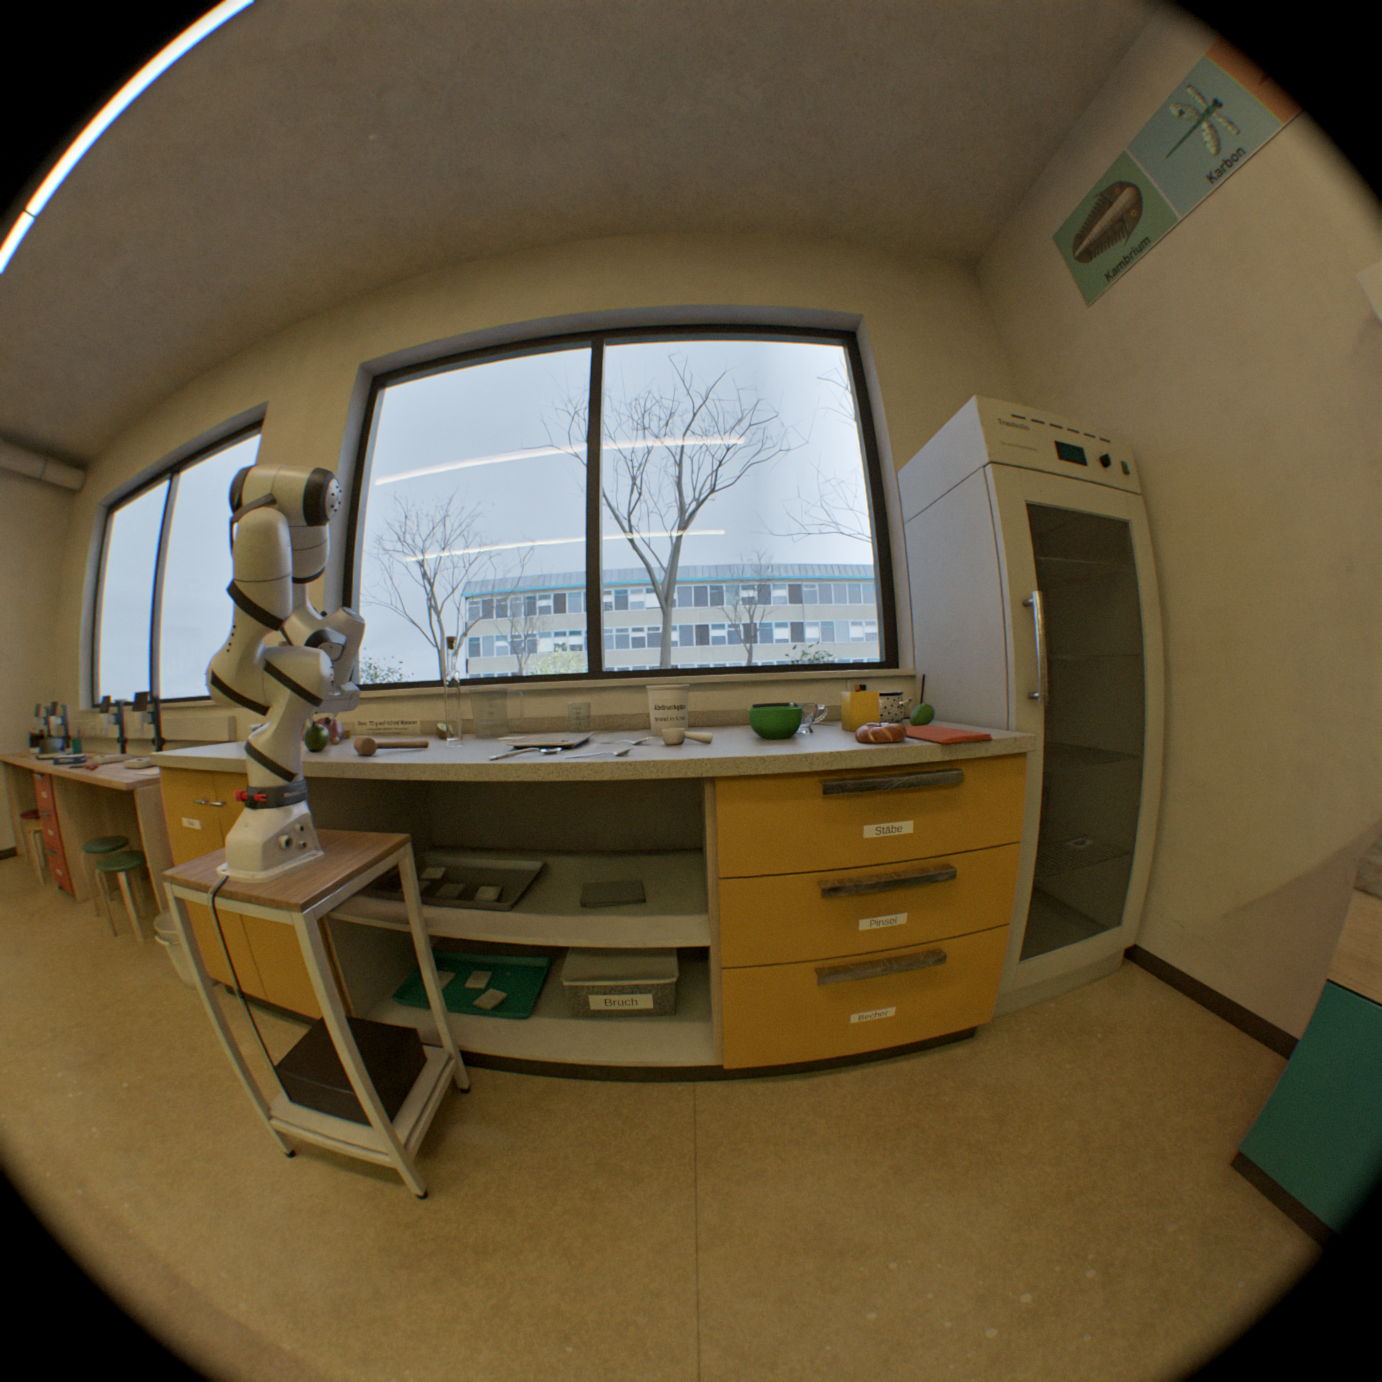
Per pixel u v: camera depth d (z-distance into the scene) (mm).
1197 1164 286
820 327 1646
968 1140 644
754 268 1523
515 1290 354
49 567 1334
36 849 883
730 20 472
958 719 1251
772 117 889
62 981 487
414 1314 241
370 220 1074
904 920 909
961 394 1544
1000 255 1321
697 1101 900
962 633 1209
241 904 487
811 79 697
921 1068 914
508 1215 526
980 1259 346
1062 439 973
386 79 453
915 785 870
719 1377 211
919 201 1203
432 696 1536
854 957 909
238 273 986
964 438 1060
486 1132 744
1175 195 401
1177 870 947
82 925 832
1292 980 430
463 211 1199
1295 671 572
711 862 922
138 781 965
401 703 1535
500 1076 945
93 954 727
